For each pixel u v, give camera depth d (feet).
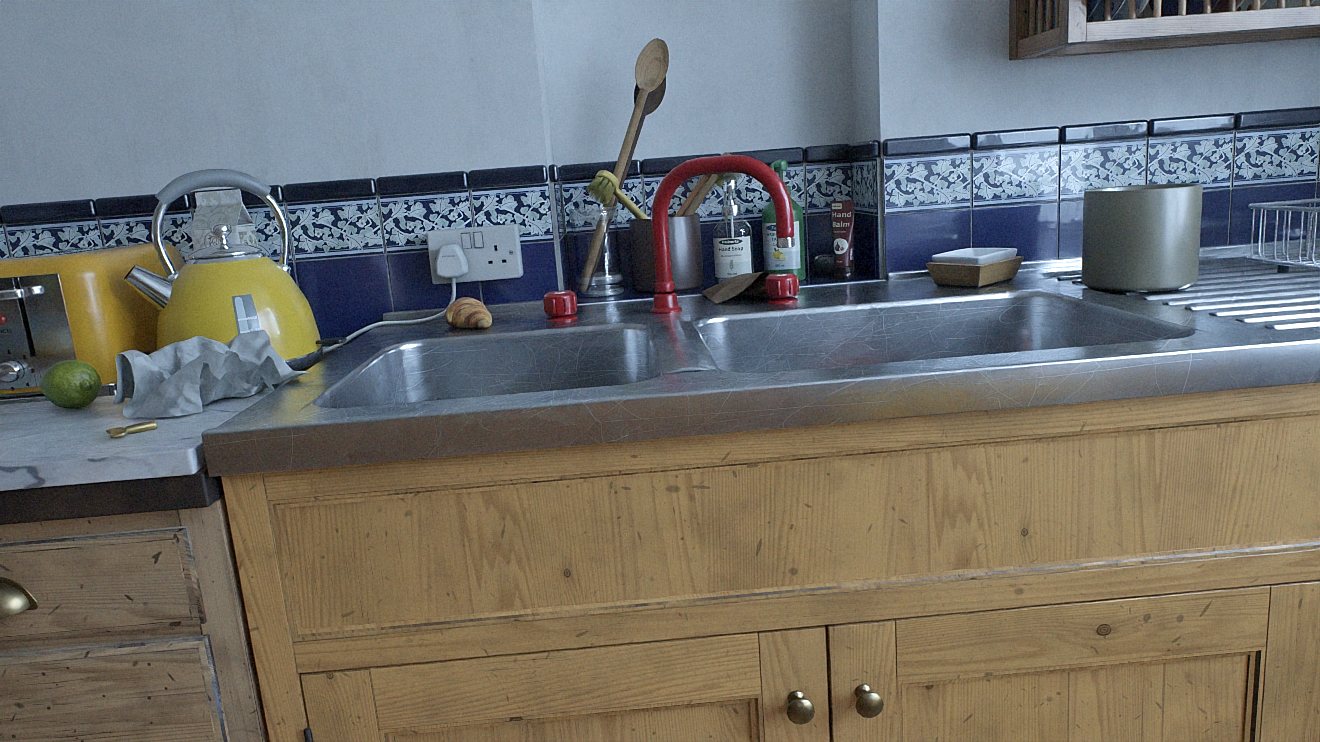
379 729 3.088
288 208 4.881
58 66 4.707
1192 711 3.260
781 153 5.468
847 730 3.173
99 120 4.771
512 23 4.769
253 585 2.957
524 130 4.883
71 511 2.810
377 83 4.799
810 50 5.404
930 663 3.135
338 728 3.078
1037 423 2.971
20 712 2.962
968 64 4.923
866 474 3.003
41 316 3.773
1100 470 3.040
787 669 3.113
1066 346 4.150
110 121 4.774
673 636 3.066
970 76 4.936
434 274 4.879
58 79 4.720
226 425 2.899
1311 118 5.019
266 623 2.986
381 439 2.810
